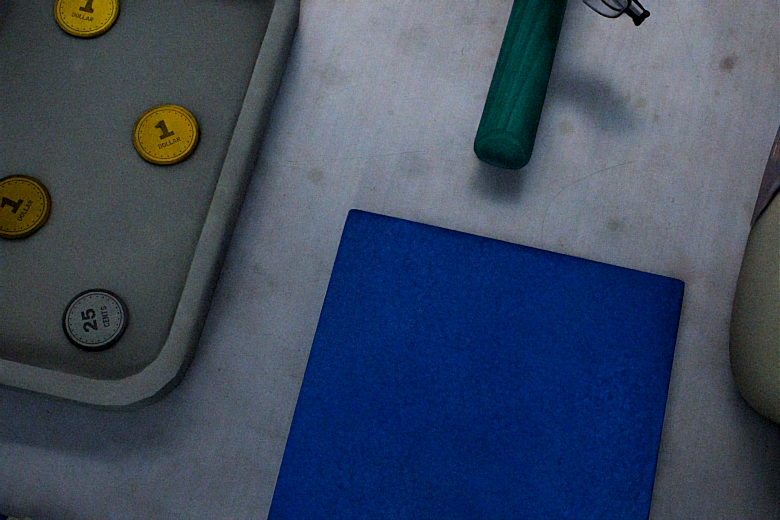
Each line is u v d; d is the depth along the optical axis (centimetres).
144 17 50.4
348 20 51.7
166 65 49.7
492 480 44.2
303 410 44.3
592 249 49.4
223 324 46.7
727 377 48.1
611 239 49.6
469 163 50.1
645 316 46.9
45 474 44.2
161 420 45.3
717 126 51.8
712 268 49.6
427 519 43.5
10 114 48.3
